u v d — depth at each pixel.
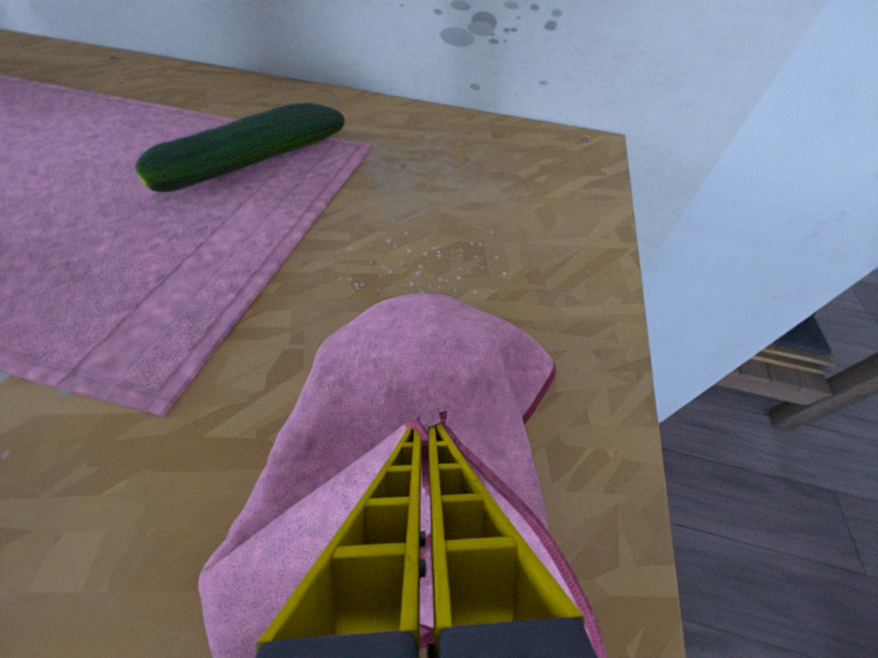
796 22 0.341
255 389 0.214
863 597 0.874
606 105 0.430
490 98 0.454
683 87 0.399
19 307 0.234
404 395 0.188
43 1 0.493
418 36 0.421
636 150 0.461
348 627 0.061
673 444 1.078
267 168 0.346
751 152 0.432
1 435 0.190
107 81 0.449
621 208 0.350
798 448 1.094
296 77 0.491
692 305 0.634
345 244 0.296
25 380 0.209
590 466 0.199
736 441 1.096
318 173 0.347
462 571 0.061
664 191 0.492
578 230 0.325
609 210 0.347
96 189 0.312
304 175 0.343
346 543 0.065
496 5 0.383
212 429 0.199
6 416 0.196
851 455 1.091
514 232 0.318
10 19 0.524
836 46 0.347
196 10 0.456
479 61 0.426
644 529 0.182
